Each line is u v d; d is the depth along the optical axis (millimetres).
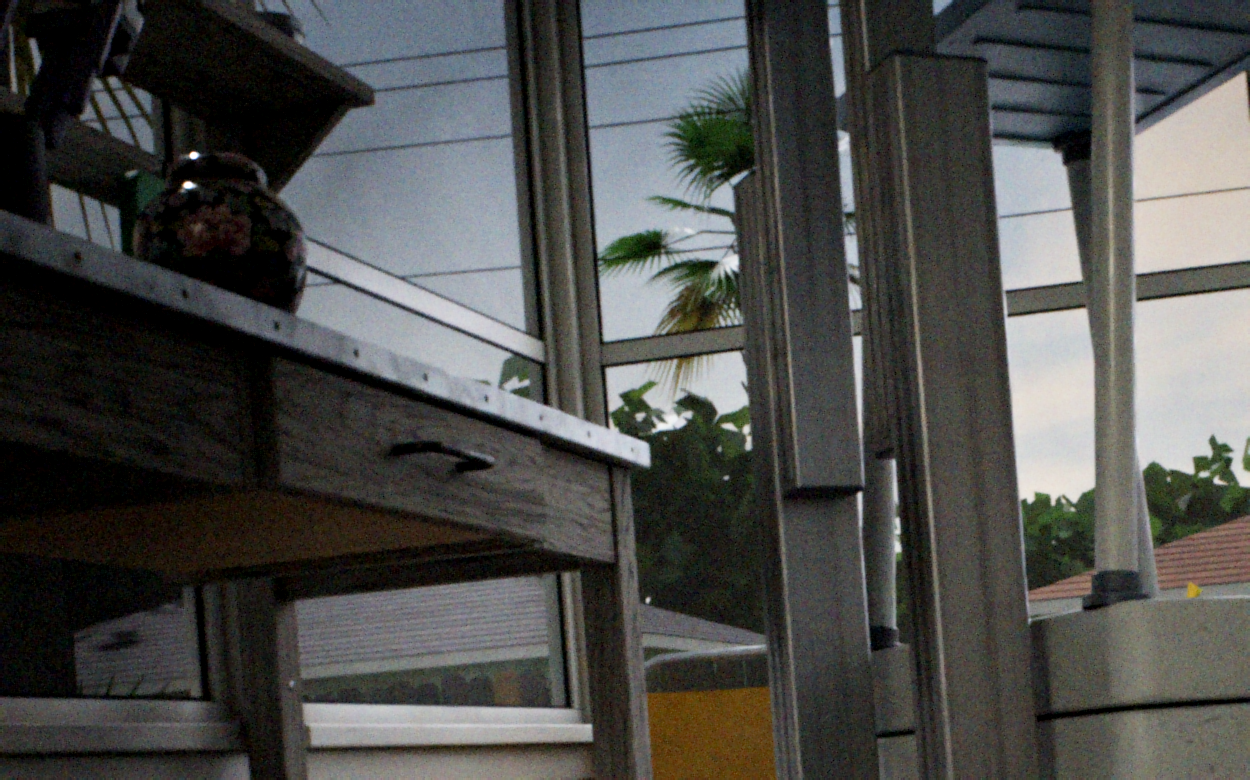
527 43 3401
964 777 1489
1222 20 1702
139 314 1401
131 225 2044
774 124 1711
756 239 1749
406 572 2306
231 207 1573
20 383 1271
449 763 2901
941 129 1494
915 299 1482
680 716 3302
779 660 1769
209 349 1483
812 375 1721
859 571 1782
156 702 2265
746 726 3282
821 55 1732
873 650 1870
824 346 1727
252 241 1580
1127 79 1502
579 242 3457
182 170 1594
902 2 1546
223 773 2344
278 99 2283
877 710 1859
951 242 1495
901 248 1490
